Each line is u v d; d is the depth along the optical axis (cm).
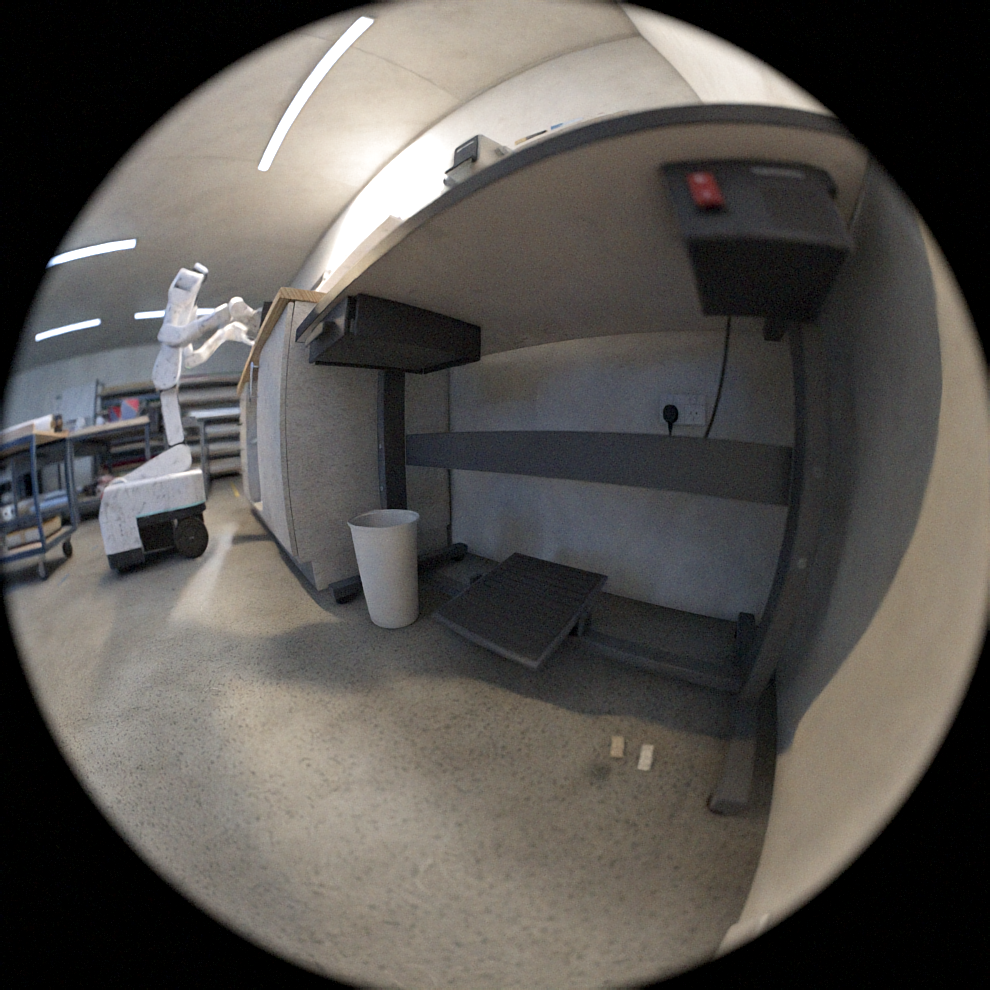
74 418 142.7
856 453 22.8
